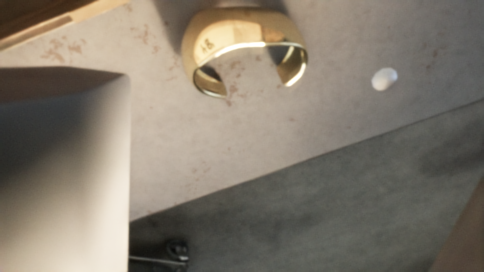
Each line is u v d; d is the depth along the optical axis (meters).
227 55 0.224
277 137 0.263
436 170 1.367
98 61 0.215
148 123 0.243
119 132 0.067
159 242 1.379
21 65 0.210
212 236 1.400
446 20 0.231
